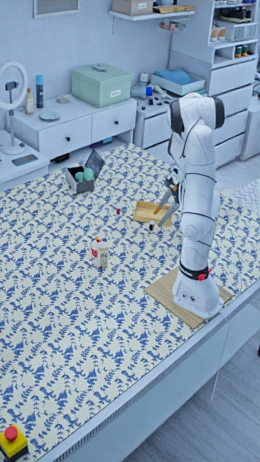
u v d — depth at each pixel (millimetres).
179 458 2156
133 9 3222
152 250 2154
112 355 1644
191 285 1824
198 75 3908
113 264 2051
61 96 3235
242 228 2360
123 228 2277
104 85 3134
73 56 3301
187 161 1640
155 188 2614
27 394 1481
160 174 2751
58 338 1686
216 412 2379
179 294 1875
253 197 3222
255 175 4575
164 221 2199
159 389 2178
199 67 3874
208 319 1823
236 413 2379
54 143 2944
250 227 2374
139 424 2018
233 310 1883
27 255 2053
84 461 1855
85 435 1389
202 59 3831
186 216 1655
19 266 1989
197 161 1606
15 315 1758
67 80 3349
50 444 1346
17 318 1747
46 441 1353
